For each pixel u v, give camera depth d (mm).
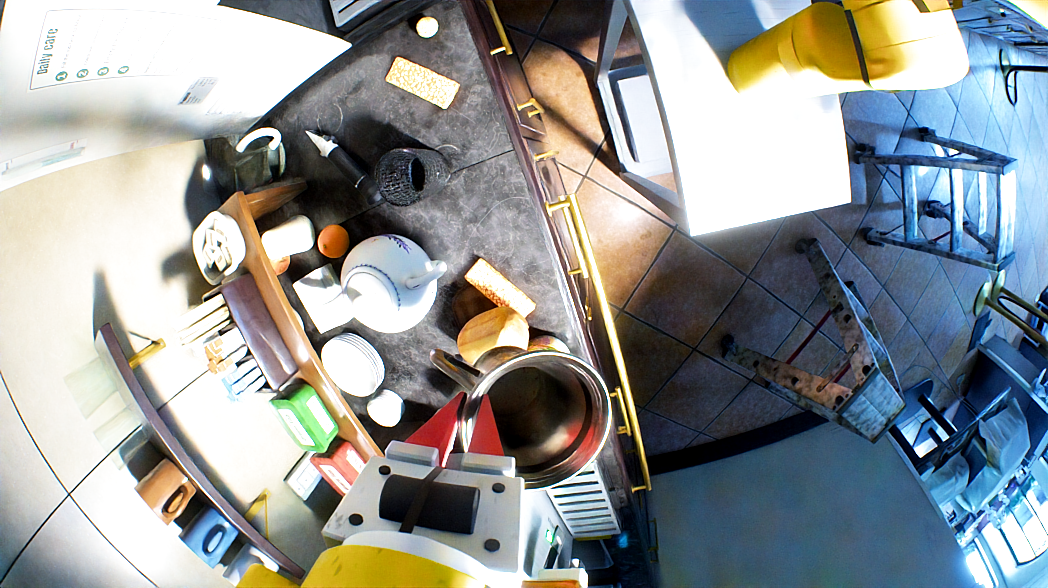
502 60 704
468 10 429
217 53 243
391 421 679
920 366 1381
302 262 618
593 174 1374
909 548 548
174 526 291
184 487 284
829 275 1097
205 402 477
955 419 1420
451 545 104
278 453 610
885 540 681
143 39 129
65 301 208
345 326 658
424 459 158
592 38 1159
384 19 393
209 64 250
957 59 64
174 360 432
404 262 476
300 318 663
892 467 964
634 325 1596
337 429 524
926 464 845
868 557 677
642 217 1408
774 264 1375
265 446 584
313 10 331
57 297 191
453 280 579
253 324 423
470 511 115
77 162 163
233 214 406
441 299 596
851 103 1010
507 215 524
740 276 1426
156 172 429
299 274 631
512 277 561
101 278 294
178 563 253
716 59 362
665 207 597
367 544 84
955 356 1279
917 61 90
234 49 260
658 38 366
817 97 346
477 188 515
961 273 1088
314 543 582
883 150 1040
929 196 1028
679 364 1640
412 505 107
